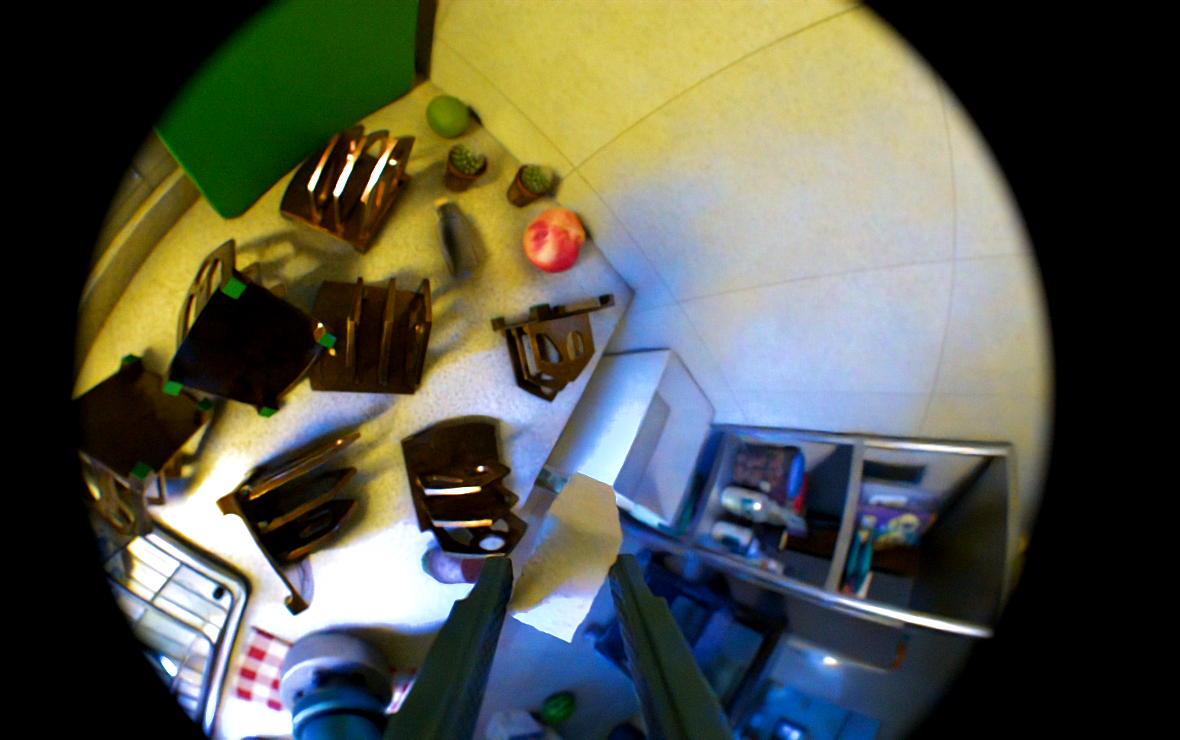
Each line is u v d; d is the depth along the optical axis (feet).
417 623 1.069
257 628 0.652
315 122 0.665
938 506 1.674
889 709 2.713
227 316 0.490
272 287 0.699
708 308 1.668
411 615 1.057
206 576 0.536
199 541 0.572
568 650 5.113
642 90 0.807
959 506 1.326
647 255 1.563
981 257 0.471
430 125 0.991
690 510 3.706
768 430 2.308
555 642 4.907
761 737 10.583
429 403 1.143
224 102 0.321
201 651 0.464
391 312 0.726
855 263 0.914
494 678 4.098
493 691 4.068
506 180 1.300
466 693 0.165
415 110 0.988
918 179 0.493
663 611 0.261
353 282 0.944
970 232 0.455
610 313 1.729
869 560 1.365
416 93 0.973
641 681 0.187
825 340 1.341
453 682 0.171
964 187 0.379
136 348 0.442
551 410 1.494
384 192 0.826
